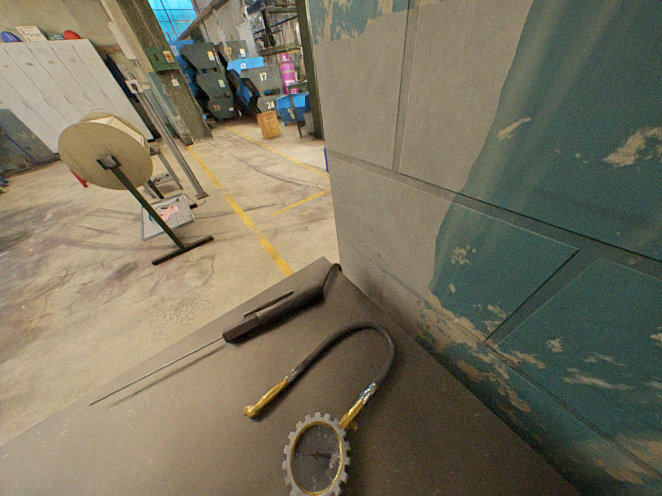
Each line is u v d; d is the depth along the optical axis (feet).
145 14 11.419
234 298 4.592
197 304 4.573
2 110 13.261
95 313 4.672
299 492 0.637
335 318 1.158
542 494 0.655
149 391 0.981
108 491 0.754
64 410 0.959
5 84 12.143
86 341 4.177
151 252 6.126
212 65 18.014
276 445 0.797
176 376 1.017
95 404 0.964
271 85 16.862
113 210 8.436
